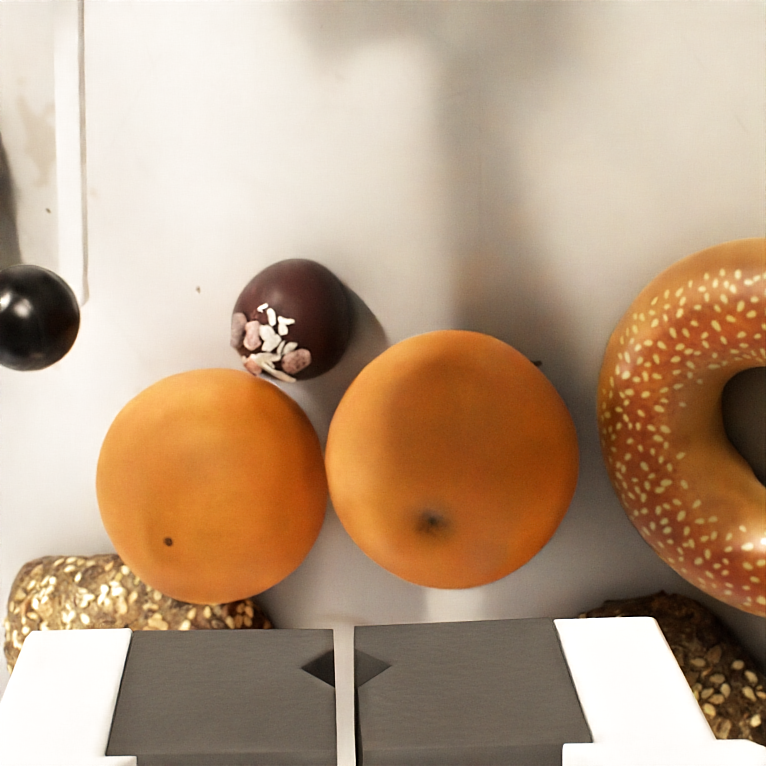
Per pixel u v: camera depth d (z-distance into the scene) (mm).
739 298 482
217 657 88
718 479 514
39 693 84
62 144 480
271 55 565
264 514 564
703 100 502
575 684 85
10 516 694
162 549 568
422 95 544
